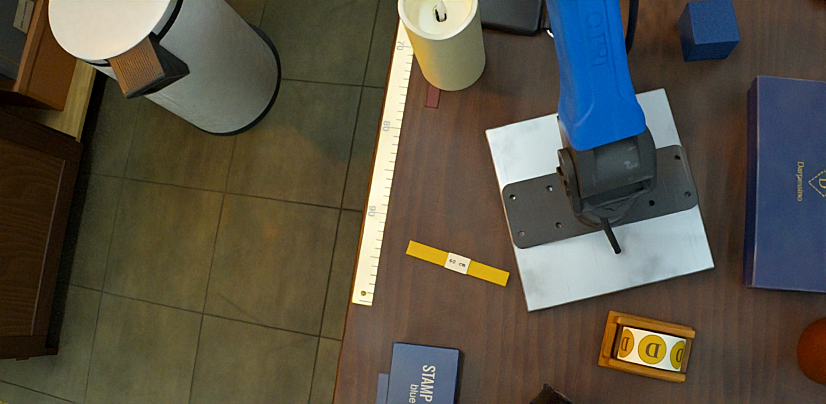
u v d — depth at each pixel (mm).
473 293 712
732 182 683
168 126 1832
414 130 750
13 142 1513
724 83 700
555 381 684
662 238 673
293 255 1713
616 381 673
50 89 1719
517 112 734
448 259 715
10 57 1565
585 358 682
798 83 643
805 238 620
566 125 550
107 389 1746
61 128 1781
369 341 723
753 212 640
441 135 744
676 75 710
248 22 1839
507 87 740
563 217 684
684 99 705
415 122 751
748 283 636
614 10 465
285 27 1816
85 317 1790
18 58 1594
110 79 1891
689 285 675
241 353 1698
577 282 681
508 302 705
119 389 1740
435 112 749
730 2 659
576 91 510
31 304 1645
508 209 694
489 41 751
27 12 1603
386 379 697
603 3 459
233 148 1789
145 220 1801
